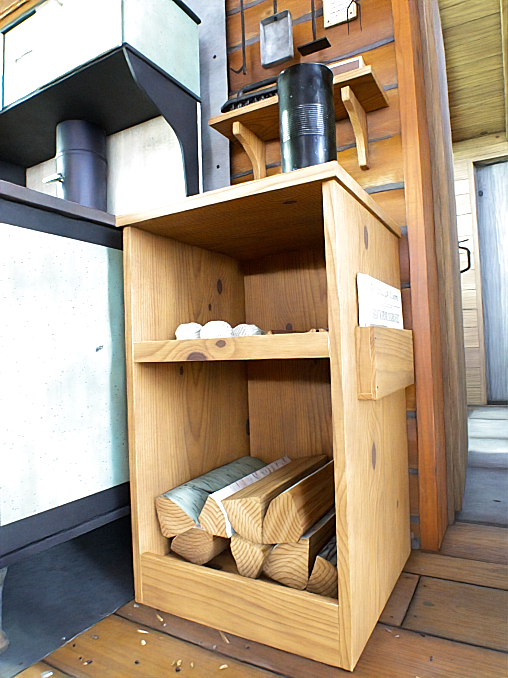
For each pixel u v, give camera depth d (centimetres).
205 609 80.1
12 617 82.9
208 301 112.8
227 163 132.6
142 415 90.8
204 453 108.3
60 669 69.0
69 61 110.9
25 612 84.7
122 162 142.5
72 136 134.4
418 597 86.5
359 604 70.5
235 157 135.1
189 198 81.3
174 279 101.7
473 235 354.5
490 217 359.1
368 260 83.8
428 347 107.0
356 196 77.3
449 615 79.9
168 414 97.7
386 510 87.2
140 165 138.6
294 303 120.7
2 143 146.9
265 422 124.6
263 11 130.7
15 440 75.9
